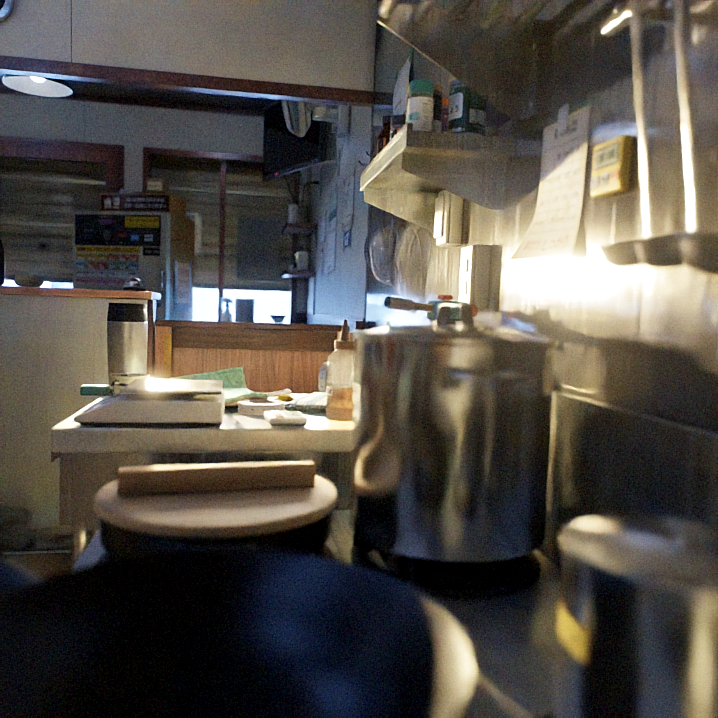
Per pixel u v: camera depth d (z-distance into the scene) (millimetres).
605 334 904
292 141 3825
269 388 2576
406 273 1827
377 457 864
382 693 475
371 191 1594
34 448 2433
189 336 2503
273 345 2558
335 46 2514
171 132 4619
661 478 727
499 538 834
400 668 478
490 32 1143
